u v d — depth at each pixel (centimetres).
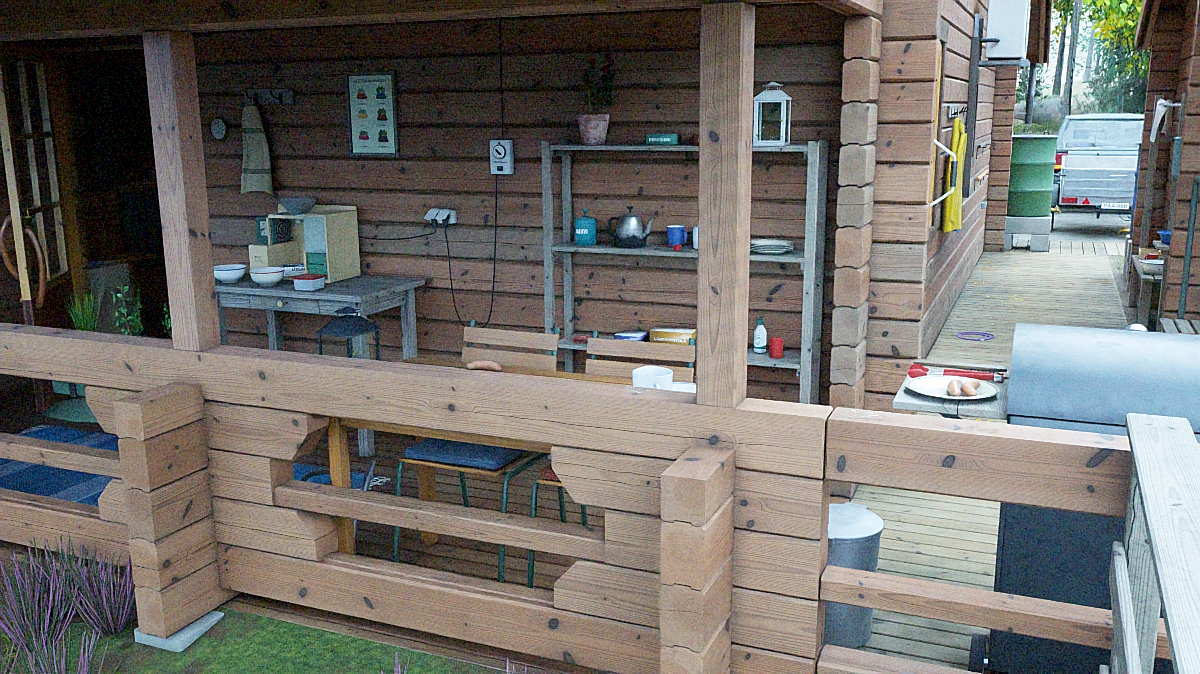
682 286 484.8
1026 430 248.6
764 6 445.0
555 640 305.7
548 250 481.7
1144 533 226.5
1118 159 1451.8
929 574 377.5
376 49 523.6
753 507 272.3
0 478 483.9
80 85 1093.0
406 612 325.8
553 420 290.8
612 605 295.5
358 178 543.5
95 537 376.0
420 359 398.1
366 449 509.9
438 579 323.1
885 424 254.4
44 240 595.4
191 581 343.5
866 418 259.4
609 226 481.2
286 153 558.4
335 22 294.8
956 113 726.7
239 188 576.7
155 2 316.1
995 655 292.7
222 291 520.5
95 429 559.8
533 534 302.6
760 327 465.5
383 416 313.8
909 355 450.2
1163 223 905.1
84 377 361.4
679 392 284.7
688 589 256.5
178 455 333.9
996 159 1175.5
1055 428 274.2
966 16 775.0
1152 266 761.3
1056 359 276.3
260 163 555.6
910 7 421.8
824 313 461.6
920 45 423.2
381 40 521.4
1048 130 3525.3
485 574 380.8
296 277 503.4
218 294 529.3
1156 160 883.4
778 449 266.3
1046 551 281.5
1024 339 285.3
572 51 484.1
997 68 1156.2
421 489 402.0
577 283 505.9
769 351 458.5
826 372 466.1
